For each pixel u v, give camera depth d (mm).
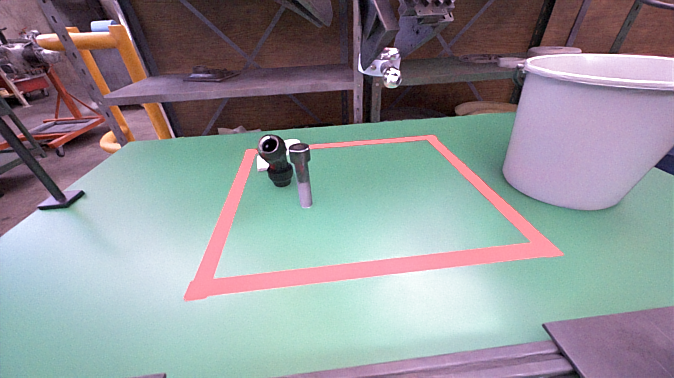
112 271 431
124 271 430
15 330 354
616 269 393
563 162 469
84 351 327
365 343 321
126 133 2127
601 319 297
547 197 519
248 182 644
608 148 422
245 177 664
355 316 350
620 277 382
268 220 521
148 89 1031
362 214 525
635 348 271
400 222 500
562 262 408
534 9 1327
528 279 386
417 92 1512
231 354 317
